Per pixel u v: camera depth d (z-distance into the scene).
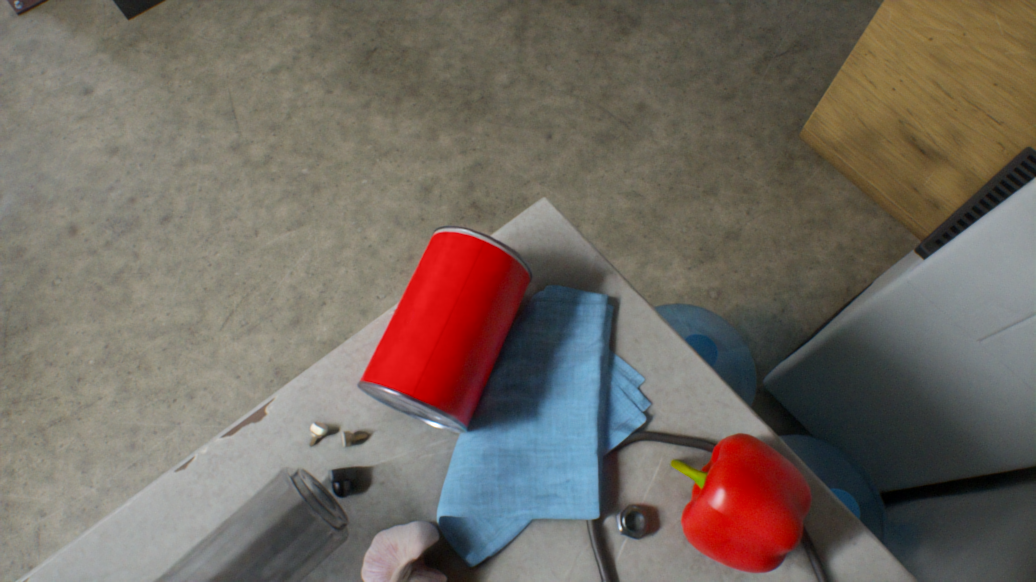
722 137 1.685
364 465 0.479
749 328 1.491
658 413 0.493
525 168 1.650
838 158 1.618
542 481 0.467
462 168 1.650
